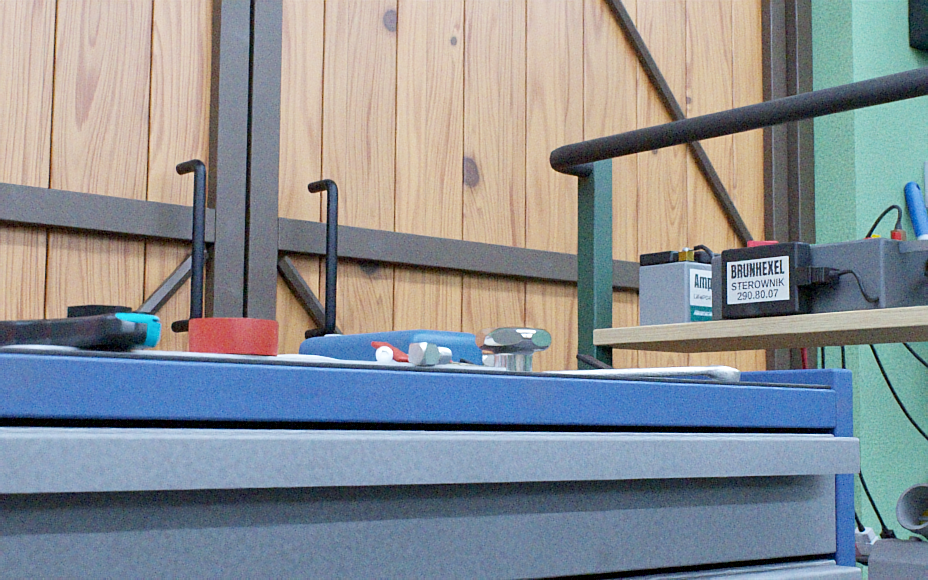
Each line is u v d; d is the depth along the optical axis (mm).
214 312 1593
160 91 1592
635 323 2085
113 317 633
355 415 699
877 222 1482
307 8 1734
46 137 1499
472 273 1881
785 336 1373
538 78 1988
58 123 1509
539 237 1968
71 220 1488
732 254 1394
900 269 1310
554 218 1990
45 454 561
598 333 1537
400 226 1806
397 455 677
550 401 787
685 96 2198
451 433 739
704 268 1516
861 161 2291
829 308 1334
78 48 1530
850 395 978
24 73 1488
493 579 750
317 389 685
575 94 2035
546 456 741
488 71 1926
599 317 1547
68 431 600
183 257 1597
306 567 673
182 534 631
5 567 577
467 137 1892
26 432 559
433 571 724
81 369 605
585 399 806
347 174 1757
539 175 1976
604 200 1565
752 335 1373
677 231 2162
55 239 1497
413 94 1836
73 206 1490
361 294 1758
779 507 917
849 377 979
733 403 893
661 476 799
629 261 2054
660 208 2140
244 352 714
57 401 597
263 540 659
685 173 2185
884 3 2370
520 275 1910
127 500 615
